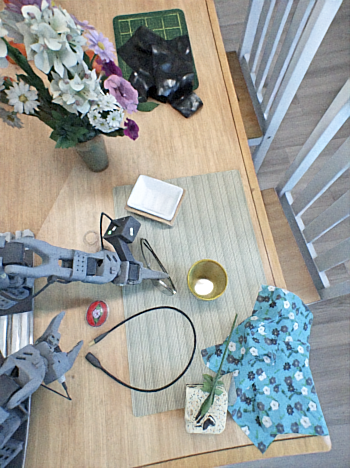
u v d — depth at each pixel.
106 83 0.545
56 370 0.537
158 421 0.659
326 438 0.655
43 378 0.509
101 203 0.813
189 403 0.627
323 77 1.875
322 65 1.902
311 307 1.461
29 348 0.535
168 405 0.665
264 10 1.107
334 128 0.813
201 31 0.994
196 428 0.620
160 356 0.694
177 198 0.760
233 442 0.648
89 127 0.634
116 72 0.613
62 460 0.642
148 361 0.691
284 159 1.706
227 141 0.870
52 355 0.534
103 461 0.640
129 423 0.658
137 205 0.768
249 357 0.655
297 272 1.052
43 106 0.555
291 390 0.672
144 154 0.858
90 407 0.667
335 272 1.512
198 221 0.793
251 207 0.808
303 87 1.854
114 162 0.851
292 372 0.681
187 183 0.827
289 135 1.753
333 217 0.895
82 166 0.847
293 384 0.676
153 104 0.619
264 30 1.140
